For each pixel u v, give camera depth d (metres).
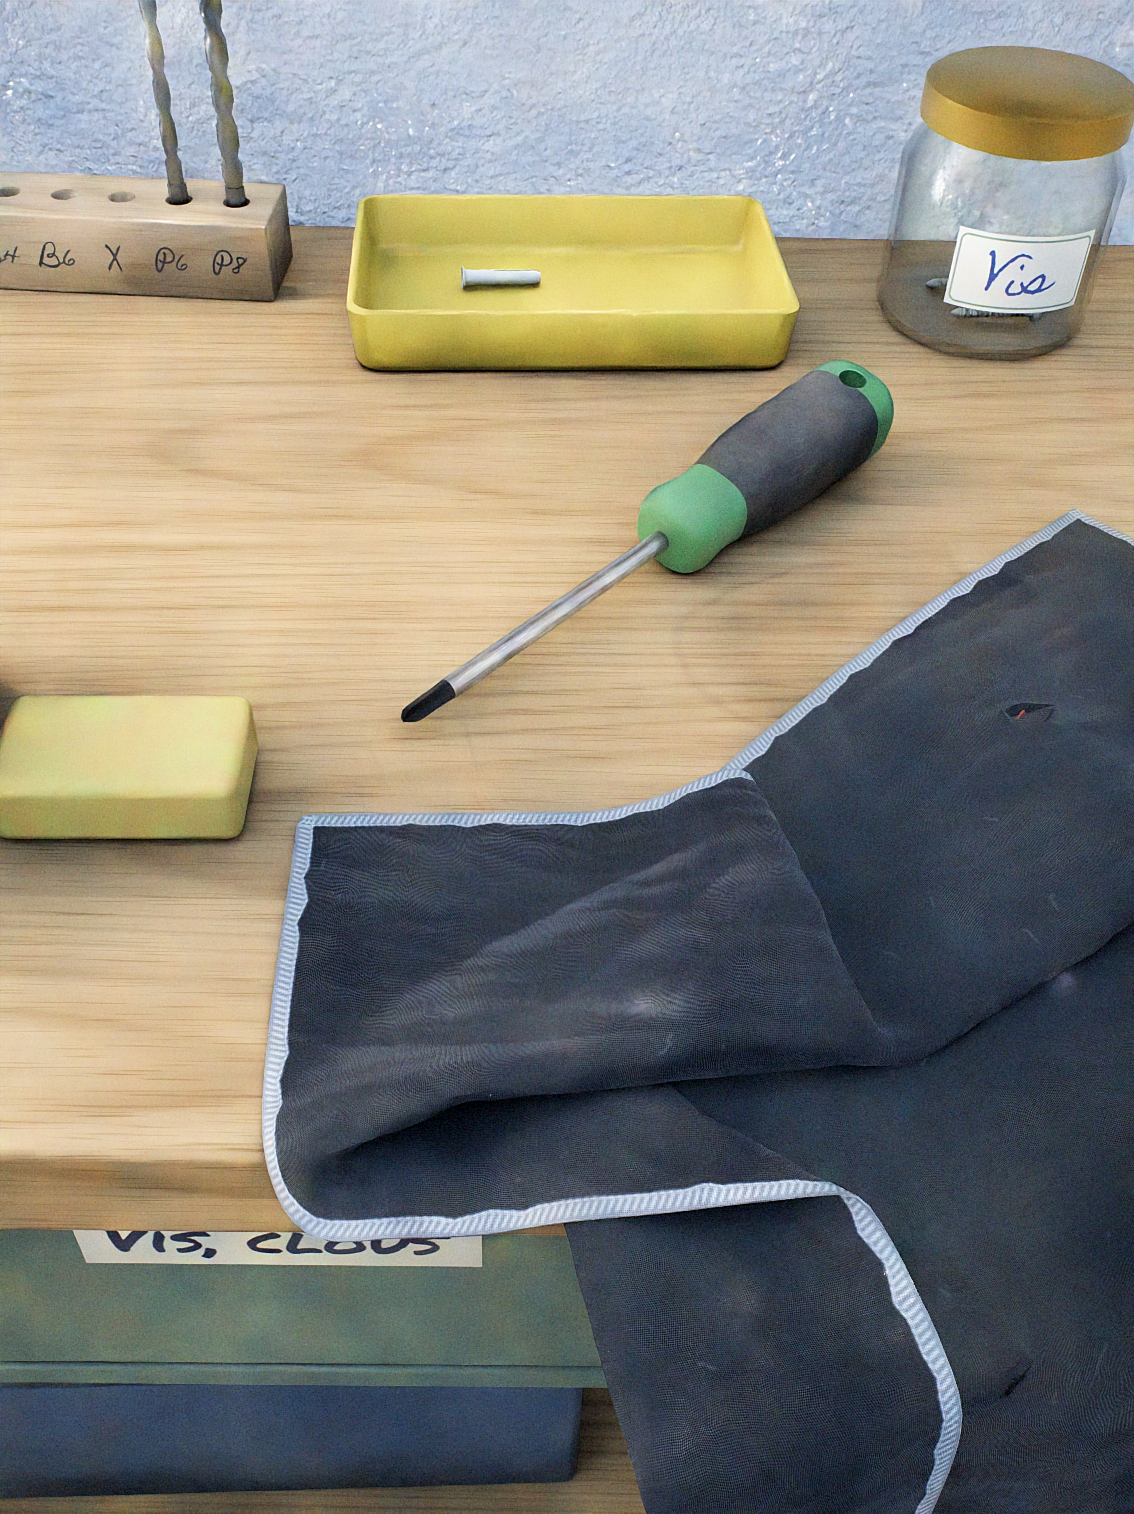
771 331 0.509
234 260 0.541
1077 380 0.525
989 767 0.370
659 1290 0.265
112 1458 0.676
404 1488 0.717
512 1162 0.285
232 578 0.427
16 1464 0.677
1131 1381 0.284
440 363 0.512
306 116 0.584
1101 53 0.568
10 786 0.335
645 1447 0.247
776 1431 0.250
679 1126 0.281
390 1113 0.277
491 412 0.498
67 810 0.339
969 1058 0.310
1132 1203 0.290
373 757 0.374
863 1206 0.269
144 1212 0.306
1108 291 0.577
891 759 0.375
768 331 0.509
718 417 0.500
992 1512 0.296
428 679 0.396
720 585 0.430
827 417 0.444
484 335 0.505
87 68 0.571
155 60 0.509
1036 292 0.511
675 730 0.384
